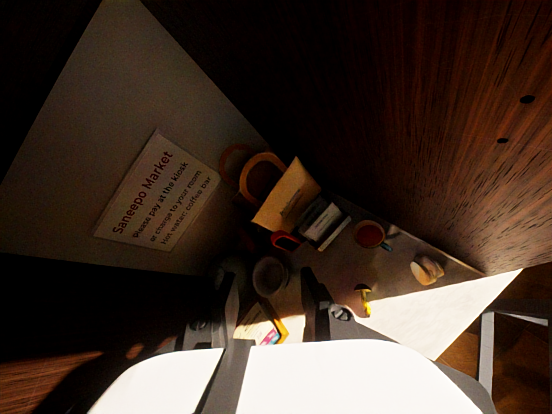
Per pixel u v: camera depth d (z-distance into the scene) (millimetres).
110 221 408
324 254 471
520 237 163
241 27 177
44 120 285
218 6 172
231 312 104
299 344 53
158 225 477
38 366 255
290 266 519
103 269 447
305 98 209
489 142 112
